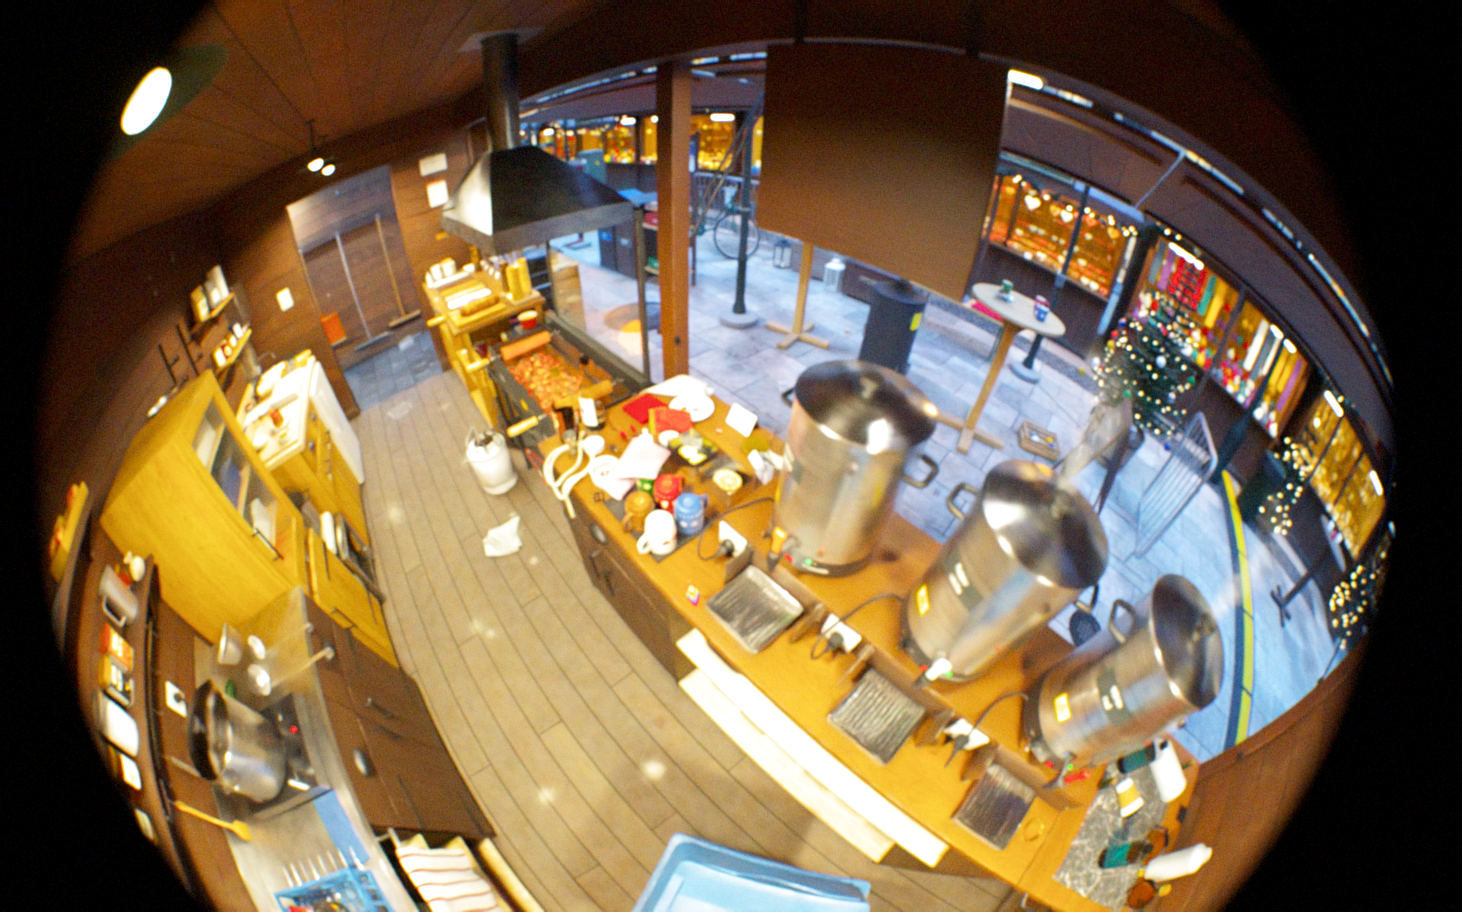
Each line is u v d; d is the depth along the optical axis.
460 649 1.693
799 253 5.155
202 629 0.610
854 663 0.863
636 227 1.290
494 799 1.206
